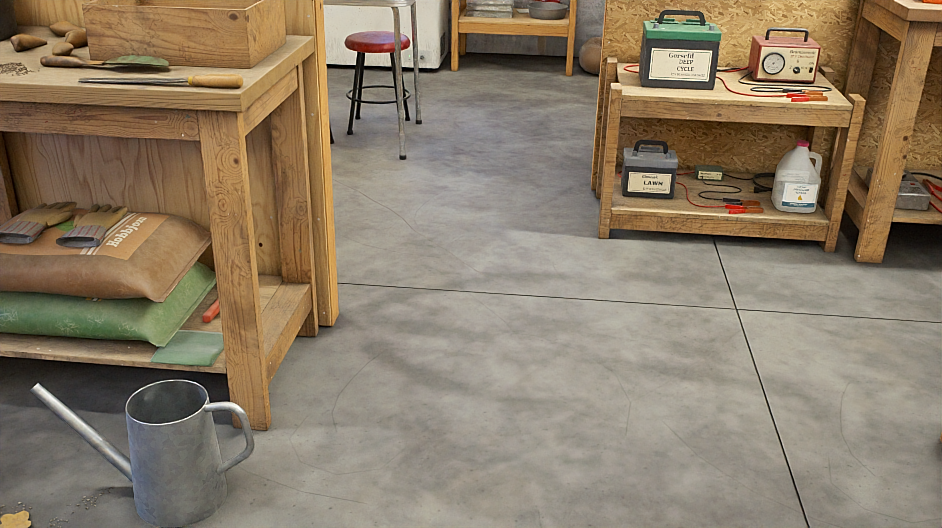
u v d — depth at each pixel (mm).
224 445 2223
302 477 2119
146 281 2216
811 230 3289
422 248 3286
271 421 2316
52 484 2079
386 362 2581
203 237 2528
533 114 4862
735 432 2306
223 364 2222
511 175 3997
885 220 3166
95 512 1997
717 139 3688
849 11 3420
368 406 2384
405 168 4056
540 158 4211
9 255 2244
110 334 2257
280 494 2063
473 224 3494
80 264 2211
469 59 6002
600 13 5966
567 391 2463
